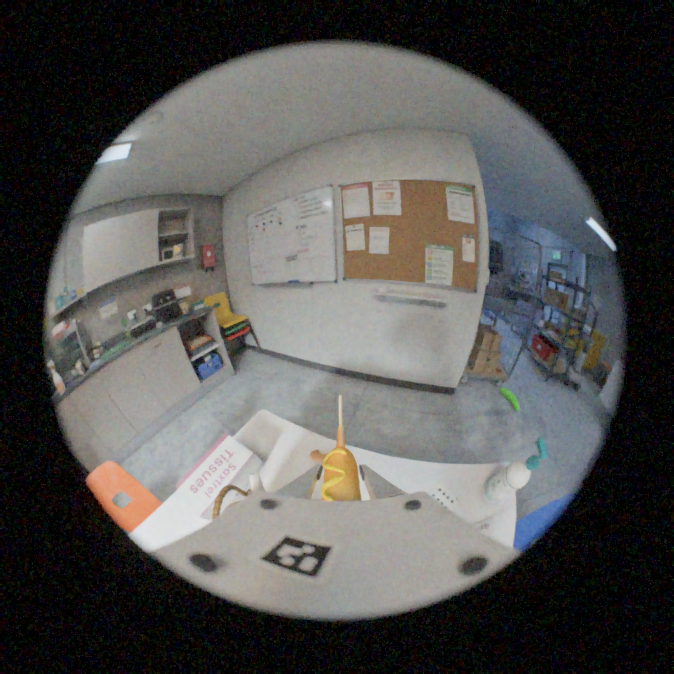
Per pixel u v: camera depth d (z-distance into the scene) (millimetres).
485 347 1209
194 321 1640
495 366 1182
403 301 1239
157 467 477
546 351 1068
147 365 798
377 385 1614
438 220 866
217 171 910
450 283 1011
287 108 365
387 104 322
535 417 661
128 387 582
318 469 122
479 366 1270
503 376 1127
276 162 1087
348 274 1327
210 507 135
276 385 1665
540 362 1145
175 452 699
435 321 1182
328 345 1719
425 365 1355
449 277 998
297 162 1033
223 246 1848
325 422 1232
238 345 2420
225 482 204
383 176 877
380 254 1157
